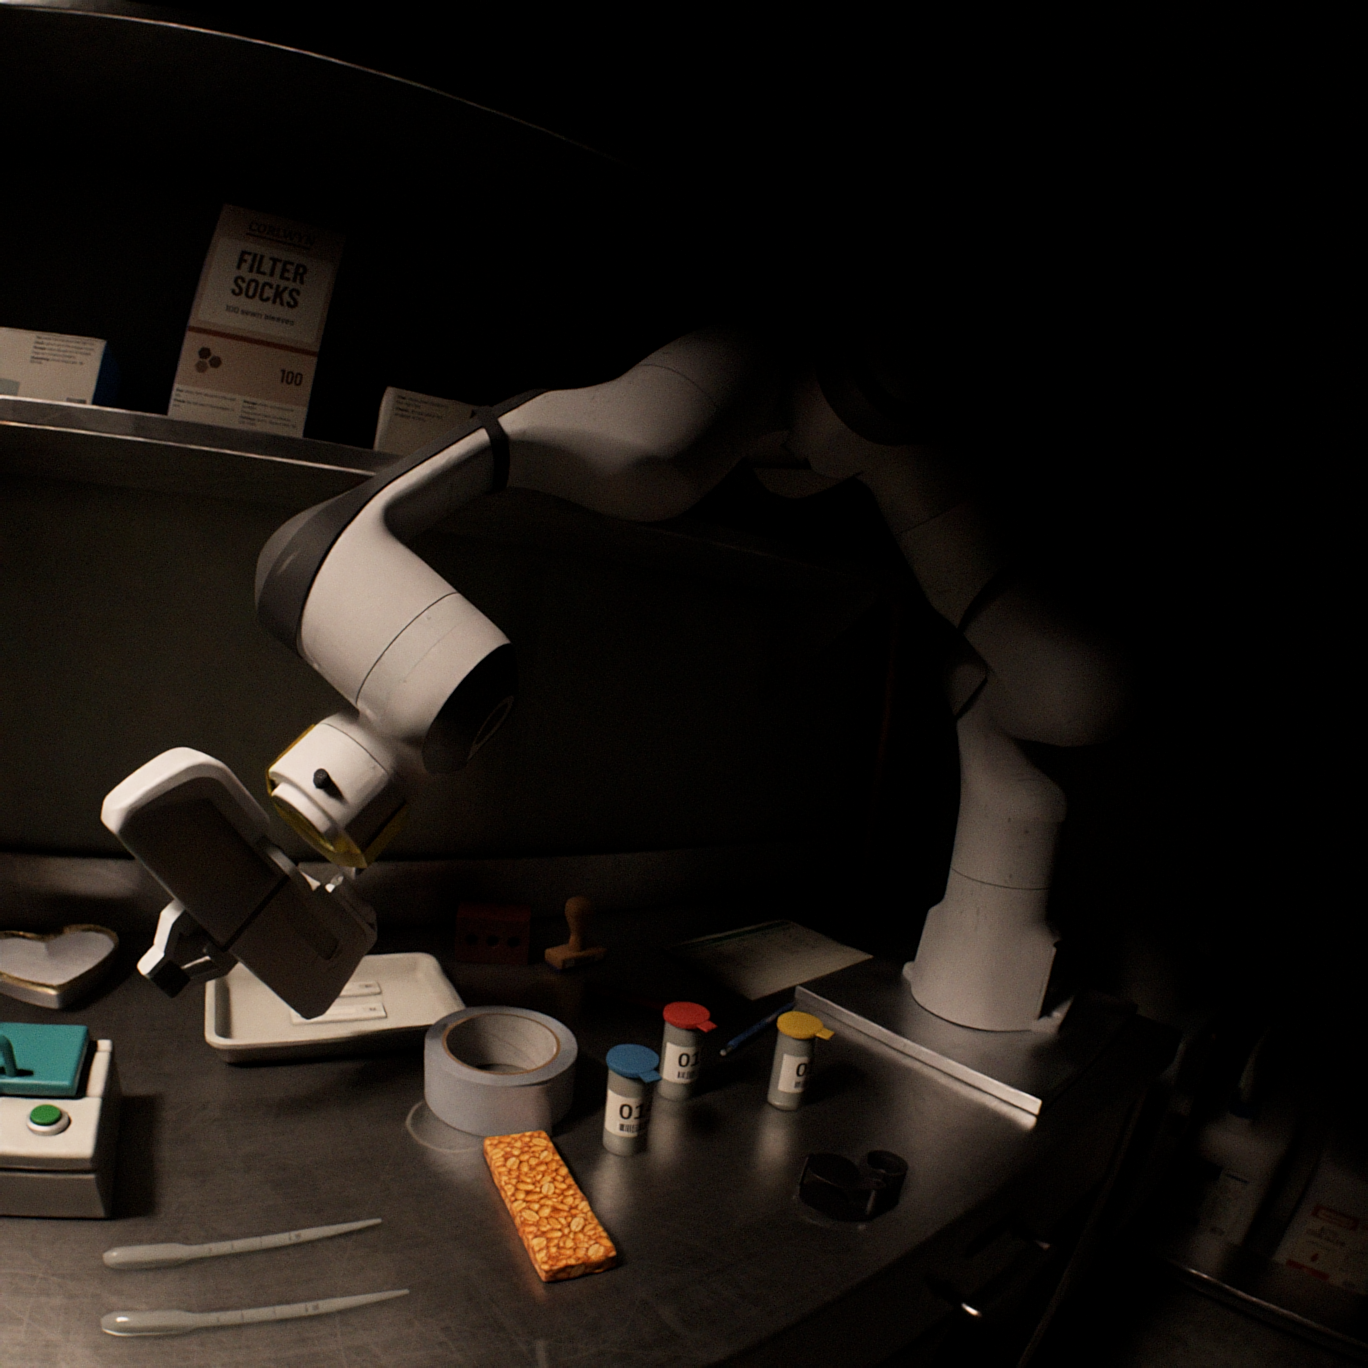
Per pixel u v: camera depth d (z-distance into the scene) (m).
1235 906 1.297
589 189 0.606
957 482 0.584
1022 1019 0.596
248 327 0.468
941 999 0.631
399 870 0.732
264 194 0.589
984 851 0.627
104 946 0.517
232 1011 0.490
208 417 0.460
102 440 0.385
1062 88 1.241
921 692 1.215
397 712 0.387
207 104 0.439
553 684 0.833
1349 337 1.098
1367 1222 0.685
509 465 0.465
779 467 0.587
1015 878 0.609
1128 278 1.571
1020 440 1.355
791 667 0.962
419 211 0.648
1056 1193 0.504
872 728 1.149
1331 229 1.088
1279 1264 0.761
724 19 0.875
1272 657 1.285
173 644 0.600
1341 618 1.154
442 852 0.772
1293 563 1.248
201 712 0.620
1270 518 1.293
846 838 1.138
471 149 0.544
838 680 1.094
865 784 1.152
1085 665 0.535
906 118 1.118
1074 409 1.493
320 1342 0.224
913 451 0.577
